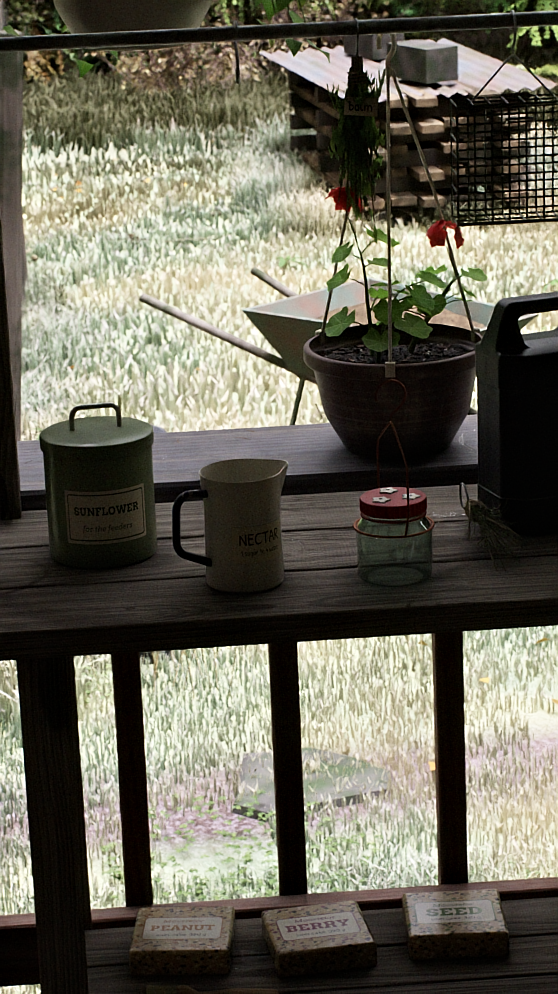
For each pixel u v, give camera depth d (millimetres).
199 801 6194
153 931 2965
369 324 3108
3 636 2555
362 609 2578
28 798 2620
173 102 16915
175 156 15357
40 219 13811
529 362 2719
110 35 2664
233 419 9540
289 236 12877
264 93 17154
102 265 12509
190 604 2612
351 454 3124
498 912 2977
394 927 3022
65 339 11001
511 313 2735
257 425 9588
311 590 2639
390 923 3033
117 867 5787
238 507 2604
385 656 7159
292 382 10245
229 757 6435
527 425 2738
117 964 2963
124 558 2732
